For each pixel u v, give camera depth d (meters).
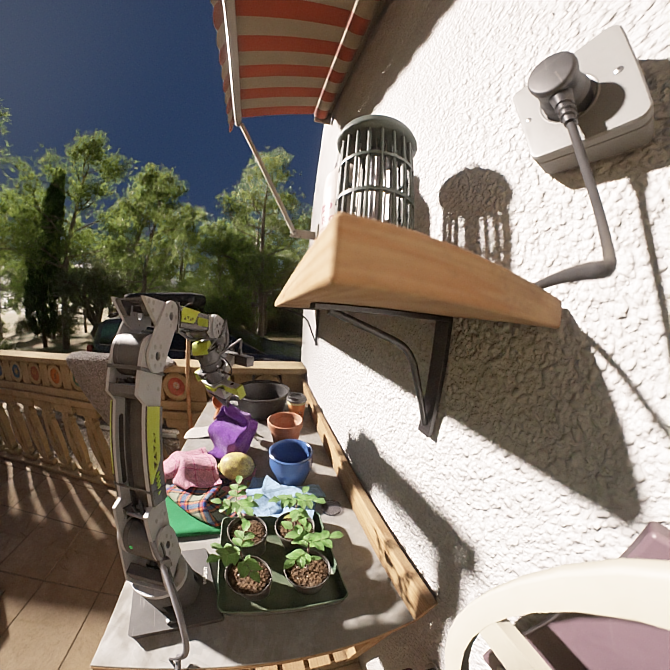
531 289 0.088
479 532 0.151
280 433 0.594
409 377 0.310
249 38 0.267
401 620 0.159
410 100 0.241
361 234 0.056
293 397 0.779
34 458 0.564
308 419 0.857
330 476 0.535
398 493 0.307
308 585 0.195
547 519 0.093
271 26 0.239
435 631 0.134
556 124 0.057
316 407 0.819
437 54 0.140
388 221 0.245
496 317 0.115
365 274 0.059
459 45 0.102
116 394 0.178
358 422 0.479
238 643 0.104
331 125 0.870
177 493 0.344
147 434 0.188
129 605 0.092
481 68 0.098
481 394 0.188
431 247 0.064
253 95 0.577
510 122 0.106
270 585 0.193
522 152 0.110
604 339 0.080
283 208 0.923
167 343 0.246
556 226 0.104
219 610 0.134
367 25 0.262
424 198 0.262
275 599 0.189
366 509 0.356
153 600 0.098
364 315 0.468
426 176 0.251
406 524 0.273
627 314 0.062
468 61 0.106
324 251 0.062
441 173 0.221
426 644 0.132
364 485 0.431
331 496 0.460
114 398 0.182
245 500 0.259
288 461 0.539
